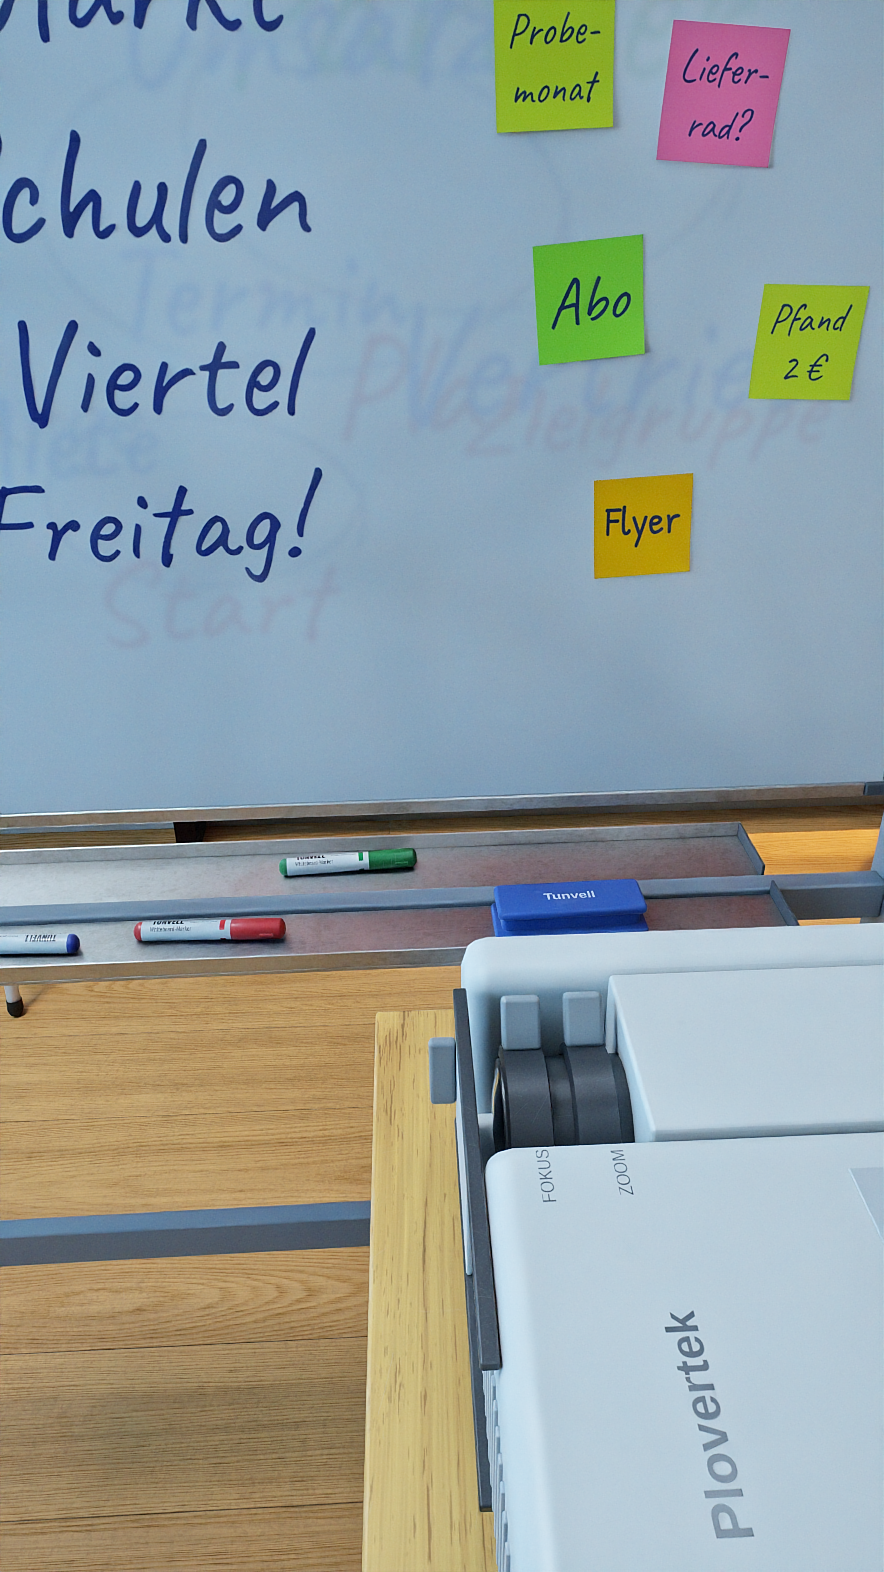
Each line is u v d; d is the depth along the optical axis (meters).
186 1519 1.234
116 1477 1.275
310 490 0.793
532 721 0.897
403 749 0.903
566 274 0.731
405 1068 0.546
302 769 0.907
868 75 0.685
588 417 0.779
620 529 0.820
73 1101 1.813
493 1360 0.306
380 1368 0.405
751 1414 0.287
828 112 0.694
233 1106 1.799
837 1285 0.321
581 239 0.722
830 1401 0.290
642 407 0.778
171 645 0.846
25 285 0.716
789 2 0.664
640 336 0.752
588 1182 0.356
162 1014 2.006
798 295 0.746
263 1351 1.414
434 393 0.765
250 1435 1.317
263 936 0.929
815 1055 0.408
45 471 0.776
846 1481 0.272
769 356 0.765
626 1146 0.371
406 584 0.833
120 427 0.764
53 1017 2.002
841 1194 0.350
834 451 0.801
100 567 0.813
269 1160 1.697
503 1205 0.350
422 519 0.809
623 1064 0.425
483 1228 0.345
